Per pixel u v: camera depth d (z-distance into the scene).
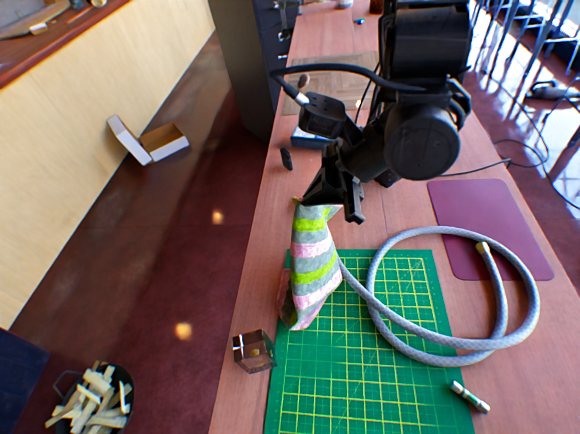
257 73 2.148
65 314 1.850
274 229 0.699
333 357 0.497
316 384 0.474
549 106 2.542
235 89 2.641
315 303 0.512
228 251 1.999
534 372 0.444
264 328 0.548
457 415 0.422
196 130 3.070
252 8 1.760
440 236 0.624
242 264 1.916
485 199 0.669
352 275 0.591
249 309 0.577
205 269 1.930
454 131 0.241
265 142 2.739
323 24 1.565
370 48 1.286
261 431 0.445
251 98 2.467
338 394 0.461
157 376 1.533
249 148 2.733
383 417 0.434
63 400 1.480
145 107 3.254
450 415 0.424
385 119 0.319
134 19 3.090
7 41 2.309
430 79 0.267
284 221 0.711
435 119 0.239
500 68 3.062
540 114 2.487
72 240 2.272
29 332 1.800
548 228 1.777
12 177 1.879
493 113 2.582
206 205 2.319
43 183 2.086
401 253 0.608
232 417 0.462
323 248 0.484
